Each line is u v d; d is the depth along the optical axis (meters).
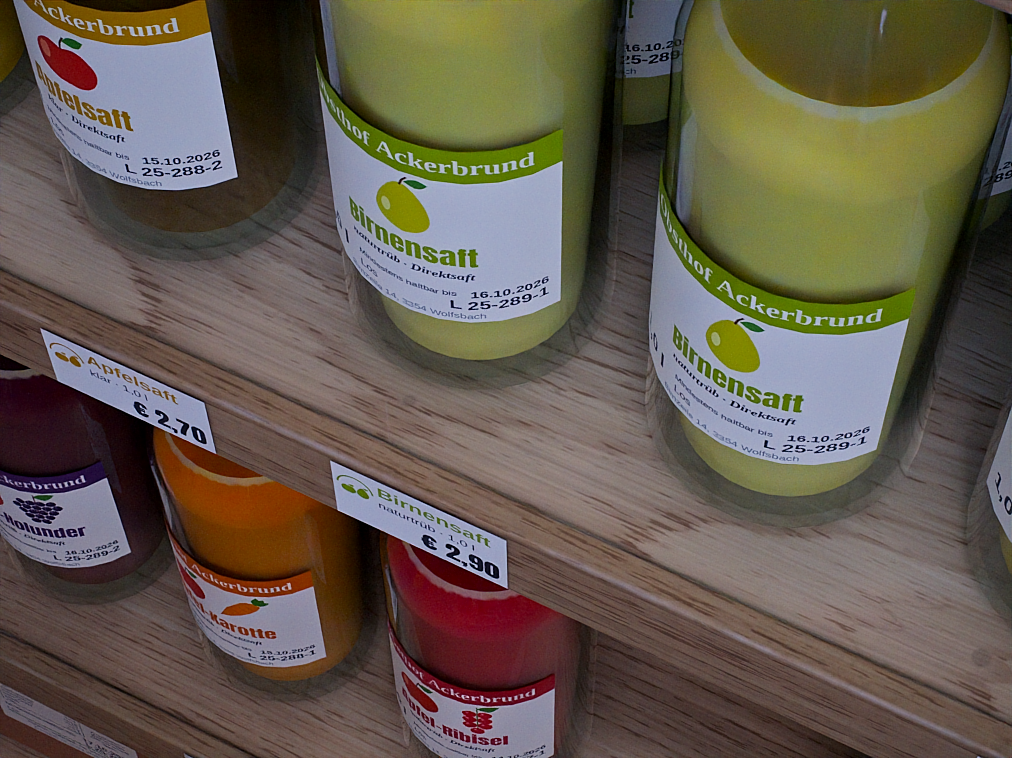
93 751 1.392
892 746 0.705
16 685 1.114
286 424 0.737
